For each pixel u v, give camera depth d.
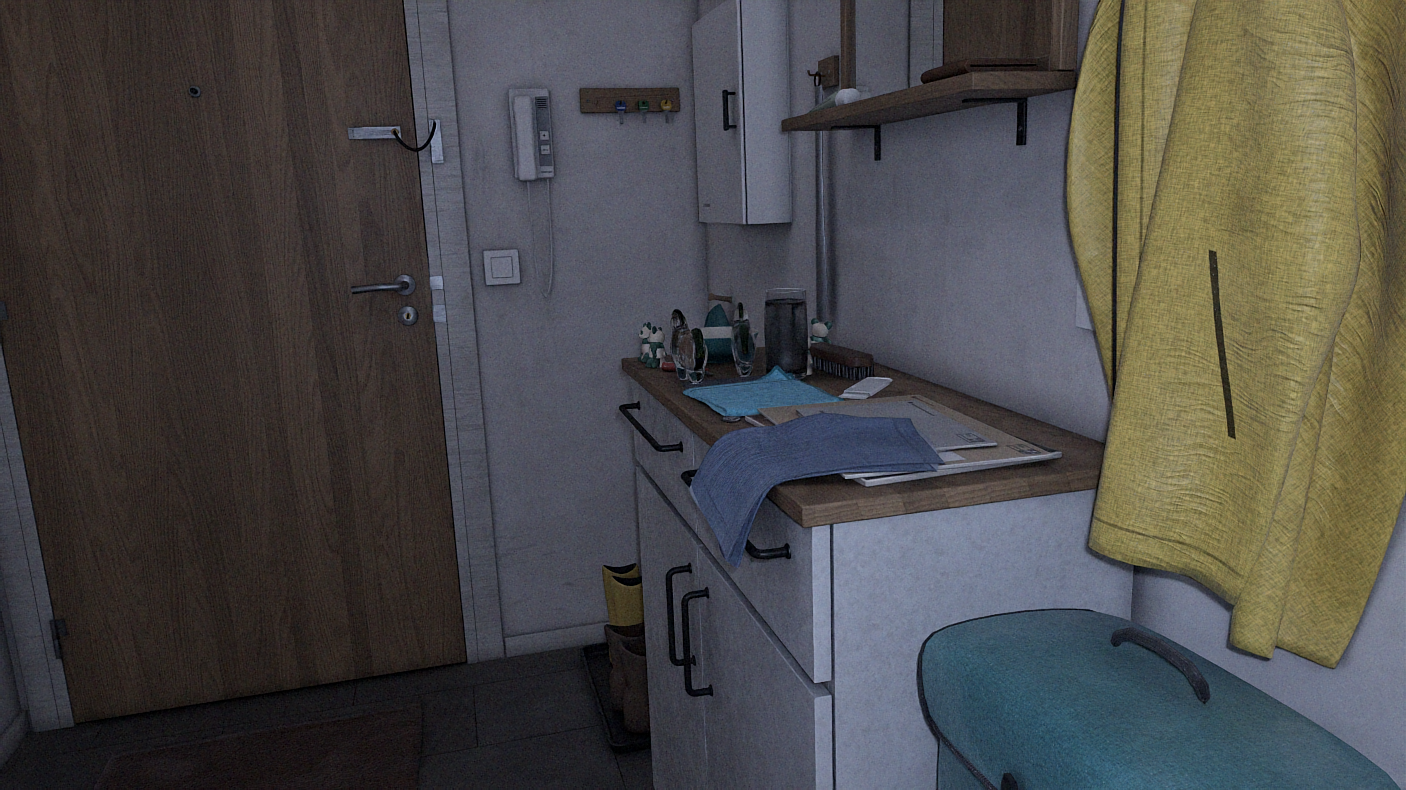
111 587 2.336
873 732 0.963
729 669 1.251
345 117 2.278
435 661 2.591
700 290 2.607
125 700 2.394
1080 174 0.880
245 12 2.182
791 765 1.032
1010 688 0.774
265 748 2.225
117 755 2.220
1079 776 0.681
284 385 2.355
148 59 2.148
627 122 2.470
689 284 2.595
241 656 2.450
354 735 2.265
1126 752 0.672
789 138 1.904
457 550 2.549
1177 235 0.766
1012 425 1.151
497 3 2.332
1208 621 0.937
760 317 2.191
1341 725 0.802
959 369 1.353
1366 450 0.748
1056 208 1.108
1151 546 0.798
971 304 1.307
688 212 2.557
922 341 1.452
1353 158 0.662
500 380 2.507
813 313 1.873
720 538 1.016
